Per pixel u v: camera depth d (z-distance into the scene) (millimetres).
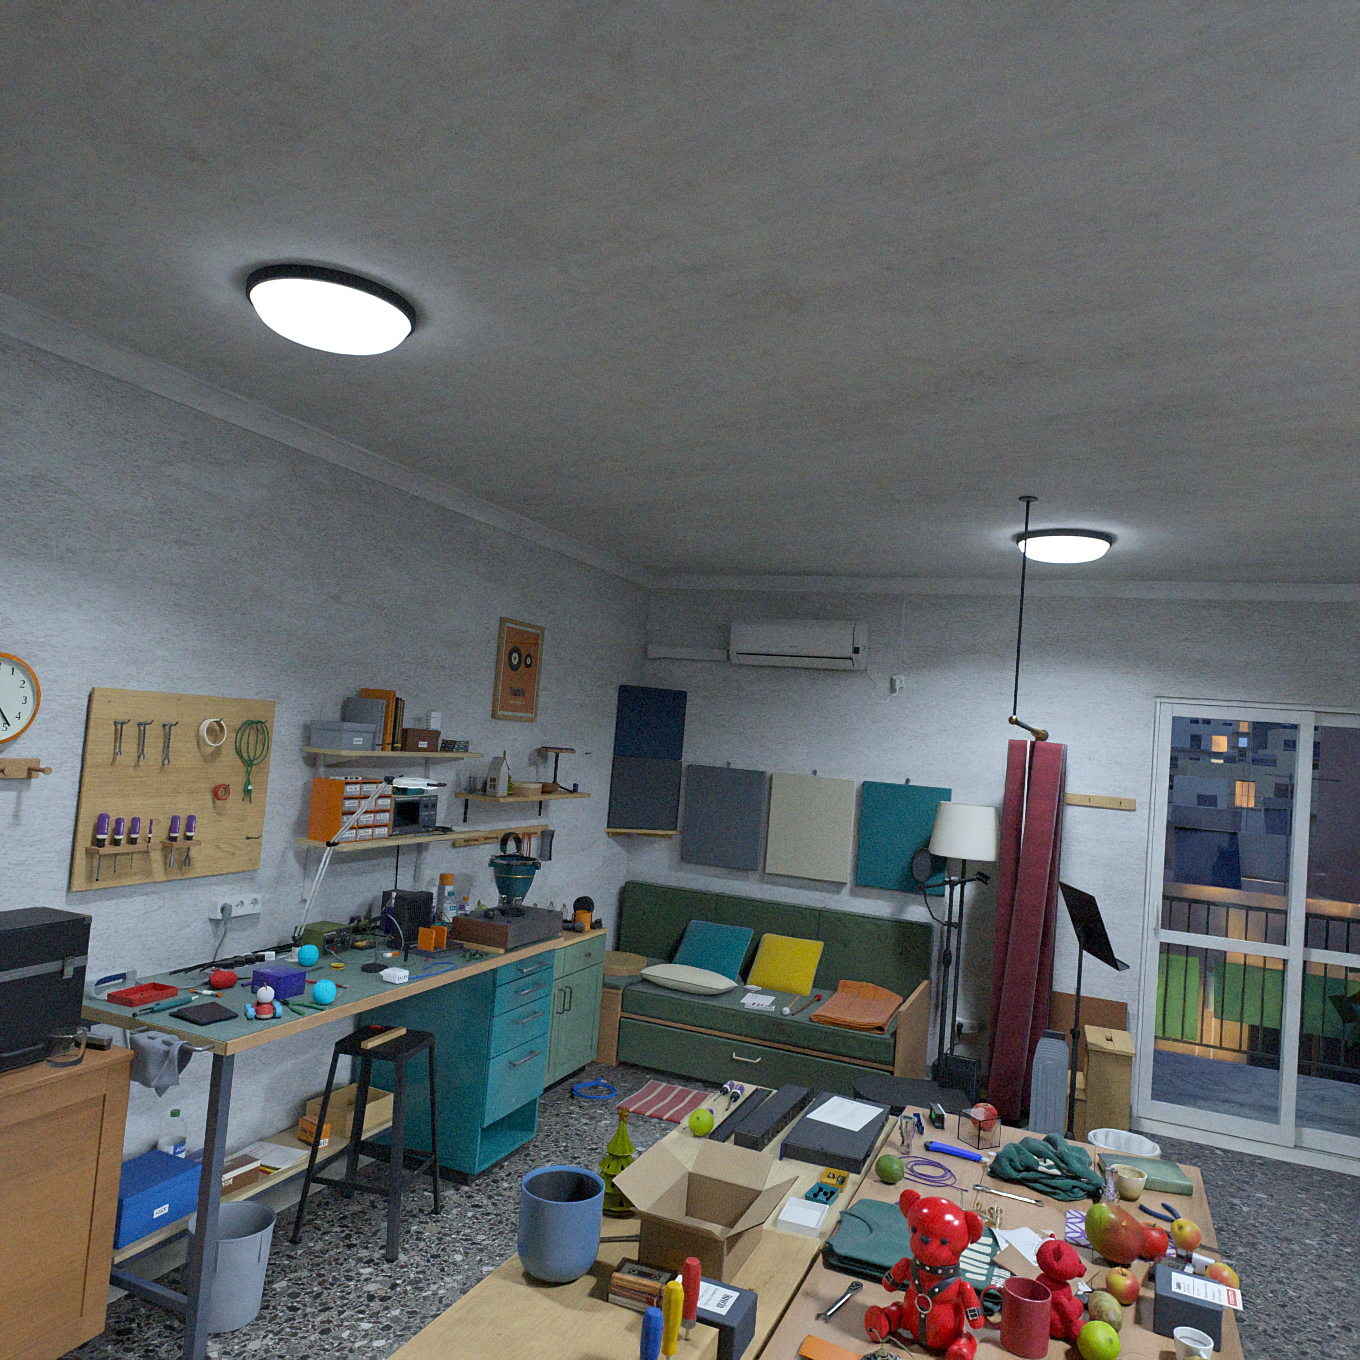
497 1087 3946
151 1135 3286
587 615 5813
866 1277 1959
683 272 2203
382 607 4182
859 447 3386
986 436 3162
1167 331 2303
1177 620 5358
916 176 1764
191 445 3282
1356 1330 3385
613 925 6349
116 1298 3006
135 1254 2921
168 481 3210
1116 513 3988
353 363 2960
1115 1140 4209
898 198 1839
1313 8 1308
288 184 1964
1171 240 1908
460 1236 3525
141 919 3207
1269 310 2160
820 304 2308
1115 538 4425
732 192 1864
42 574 2850
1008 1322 1768
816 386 2841
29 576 2817
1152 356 2449
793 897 6040
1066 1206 2358
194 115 1755
